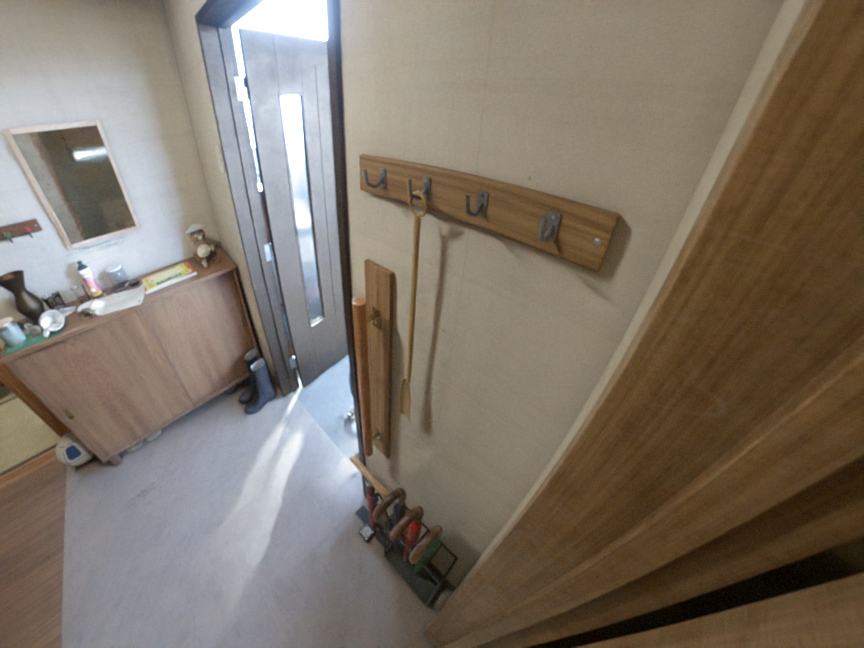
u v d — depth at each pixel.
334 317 2.191
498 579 0.420
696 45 0.207
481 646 0.615
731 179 0.111
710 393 0.145
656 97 0.241
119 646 0.976
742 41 0.186
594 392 0.381
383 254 0.671
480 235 0.468
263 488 1.575
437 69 0.402
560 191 0.348
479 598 0.506
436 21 0.370
